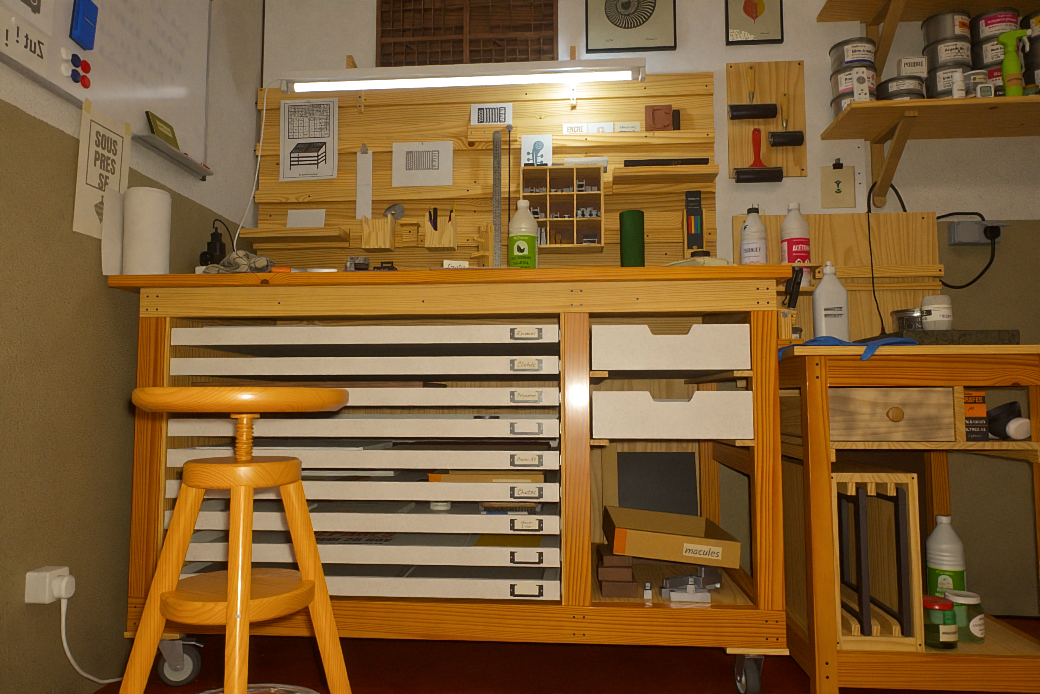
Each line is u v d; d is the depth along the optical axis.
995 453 1.854
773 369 1.648
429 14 2.631
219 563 1.883
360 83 2.453
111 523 1.800
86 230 1.711
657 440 2.397
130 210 1.801
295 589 1.055
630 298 1.687
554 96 2.542
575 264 2.508
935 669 1.607
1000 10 2.352
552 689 1.747
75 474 1.672
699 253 2.207
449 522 1.684
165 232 1.835
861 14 2.475
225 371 1.755
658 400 2.356
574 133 2.526
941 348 1.632
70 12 1.649
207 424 1.748
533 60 2.587
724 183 2.511
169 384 1.773
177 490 1.741
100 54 1.753
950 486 2.394
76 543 1.674
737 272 1.642
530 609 1.650
